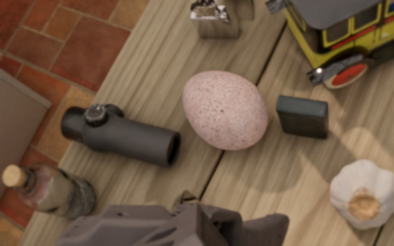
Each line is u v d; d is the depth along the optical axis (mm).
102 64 1396
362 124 370
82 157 432
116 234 173
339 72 349
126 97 439
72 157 435
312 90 391
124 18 1430
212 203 384
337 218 352
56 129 1368
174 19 453
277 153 382
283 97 335
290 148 380
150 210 187
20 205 1319
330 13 308
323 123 333
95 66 1401
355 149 365
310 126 348
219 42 431
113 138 392
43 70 1458
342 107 379
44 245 414
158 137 382
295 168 374
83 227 187
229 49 425
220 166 392
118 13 1444
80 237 174
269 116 394
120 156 421
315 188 364
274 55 411
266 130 391
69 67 1429
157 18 459
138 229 172
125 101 438
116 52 1396
